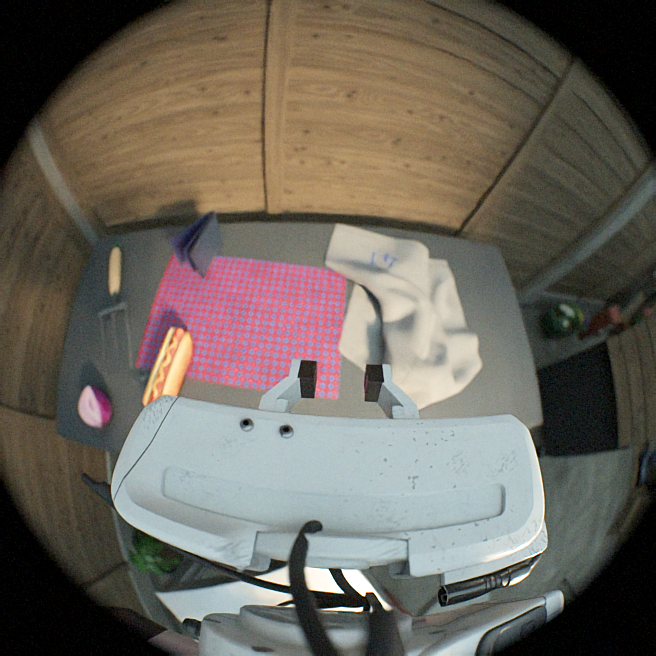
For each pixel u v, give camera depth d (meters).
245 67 0.296
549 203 0.605
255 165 0.537
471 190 0.617
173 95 0.311
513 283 1.121
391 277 0.512
